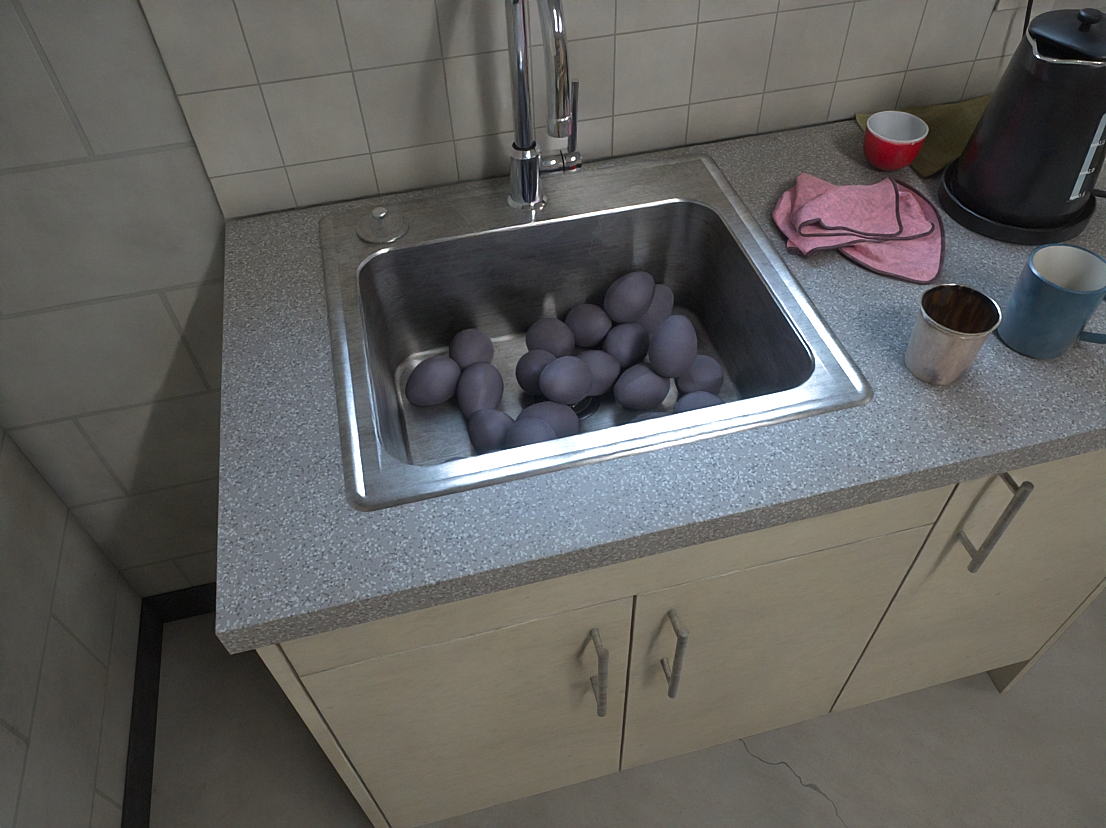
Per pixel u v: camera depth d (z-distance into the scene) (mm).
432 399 1055
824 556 956
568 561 745
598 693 981
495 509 765
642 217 1086
